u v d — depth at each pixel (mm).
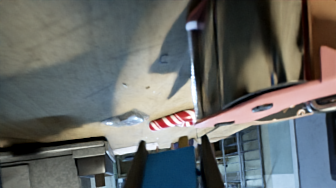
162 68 171
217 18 94
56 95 191
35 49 127
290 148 2442
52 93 186
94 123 294
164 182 72
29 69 146
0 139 306
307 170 2241
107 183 4208
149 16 114
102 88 191
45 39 120
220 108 102
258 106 93
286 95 83
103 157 373
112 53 142
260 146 2949
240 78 84
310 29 77
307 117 2179
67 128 299
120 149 548
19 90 173
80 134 343
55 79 164
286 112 166
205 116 118
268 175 2870
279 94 81
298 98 90
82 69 155
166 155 81
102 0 100
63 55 136
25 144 357
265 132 2847
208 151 73
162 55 151
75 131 321
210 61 106
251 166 3244
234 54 85
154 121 316
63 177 397
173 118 295
